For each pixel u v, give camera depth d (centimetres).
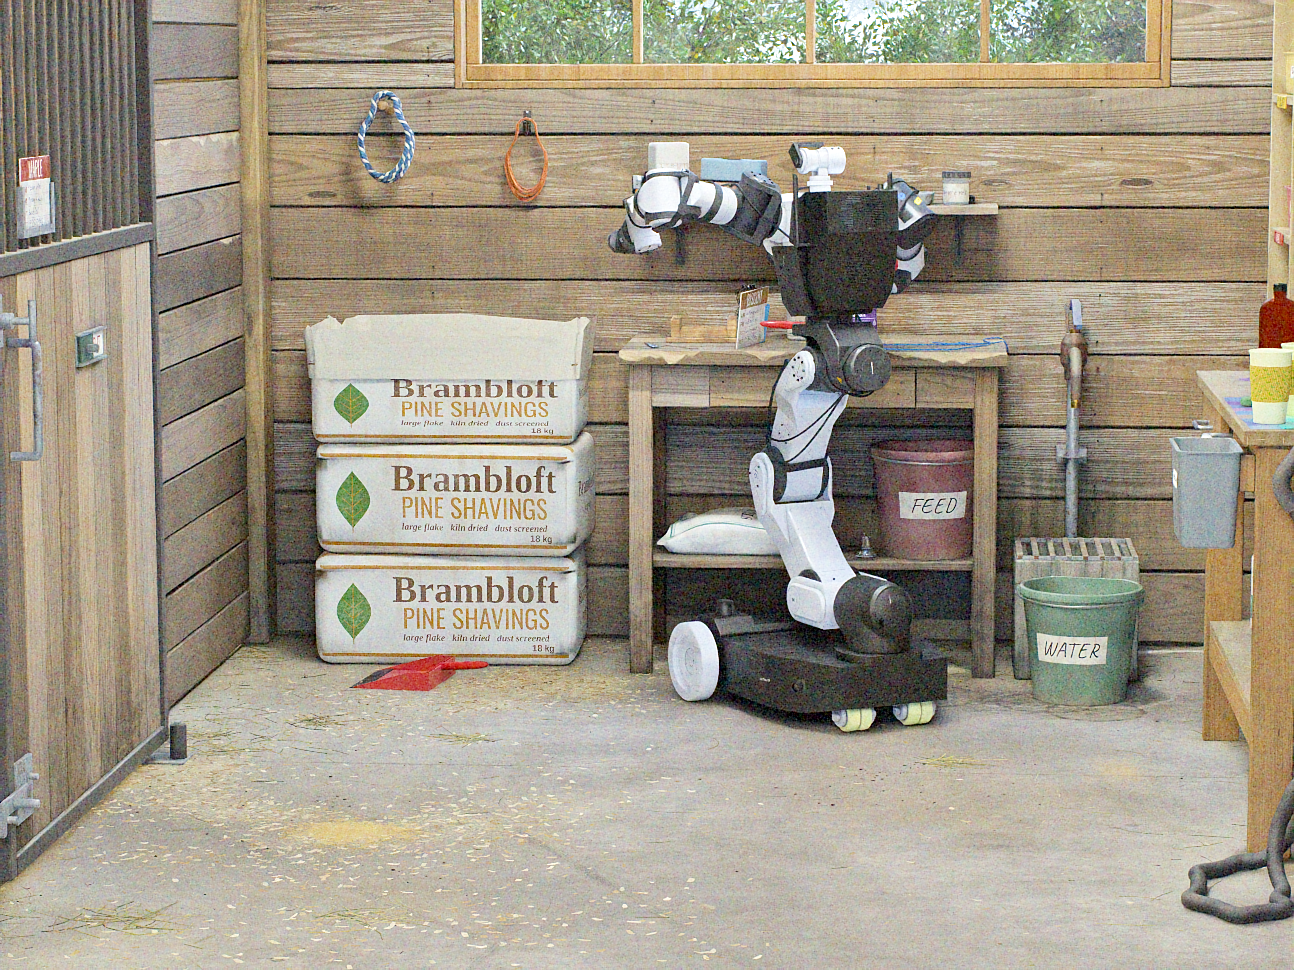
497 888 633.2
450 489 852.7
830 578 796.8
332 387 852.3
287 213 891.7
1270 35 862.1
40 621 643.8
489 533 853.2
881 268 781.4
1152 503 881.7
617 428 891.8
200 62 826.4
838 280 777.1
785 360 797.6
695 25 1926.9
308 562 906.9
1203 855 658.5
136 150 720.3
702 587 895.9
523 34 1879.8
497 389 849.2
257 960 584.6
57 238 657.7
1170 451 879.3
